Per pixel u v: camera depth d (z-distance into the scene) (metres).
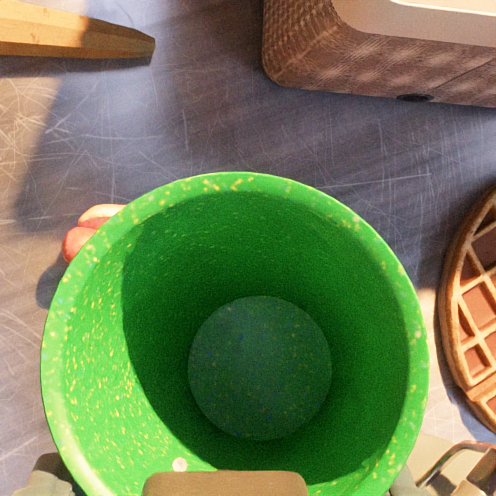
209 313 0.303
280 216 0.222
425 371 0.200
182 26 0.483
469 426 0.509
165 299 0.263
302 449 0.269
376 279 0.212
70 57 0.469
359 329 0.249
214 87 0.486
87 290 0.214
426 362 0.201
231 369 0.301
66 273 0.210
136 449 0.233
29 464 0.455
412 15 0.352
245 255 0.260
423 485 0.300
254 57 0.491
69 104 0.468
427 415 0.504
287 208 0.215
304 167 0.495
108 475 0.208
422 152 0.511
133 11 0.478
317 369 0.299
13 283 0.457
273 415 0.298
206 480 0.146
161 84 0.479
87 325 0.221
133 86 0.476
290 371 0.300
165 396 0.275
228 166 0.485
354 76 0.448
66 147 0.467
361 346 0.251
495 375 0.503
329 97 0.500
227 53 0.488
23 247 0.459
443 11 0.346
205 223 0.229
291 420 0.298
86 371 0.222
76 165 0.467
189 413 0.289
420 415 0.199
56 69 0.467
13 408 0.454
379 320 0.224
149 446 0.241
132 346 0.252
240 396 0.300
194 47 0.484
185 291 0.271
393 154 0.507
